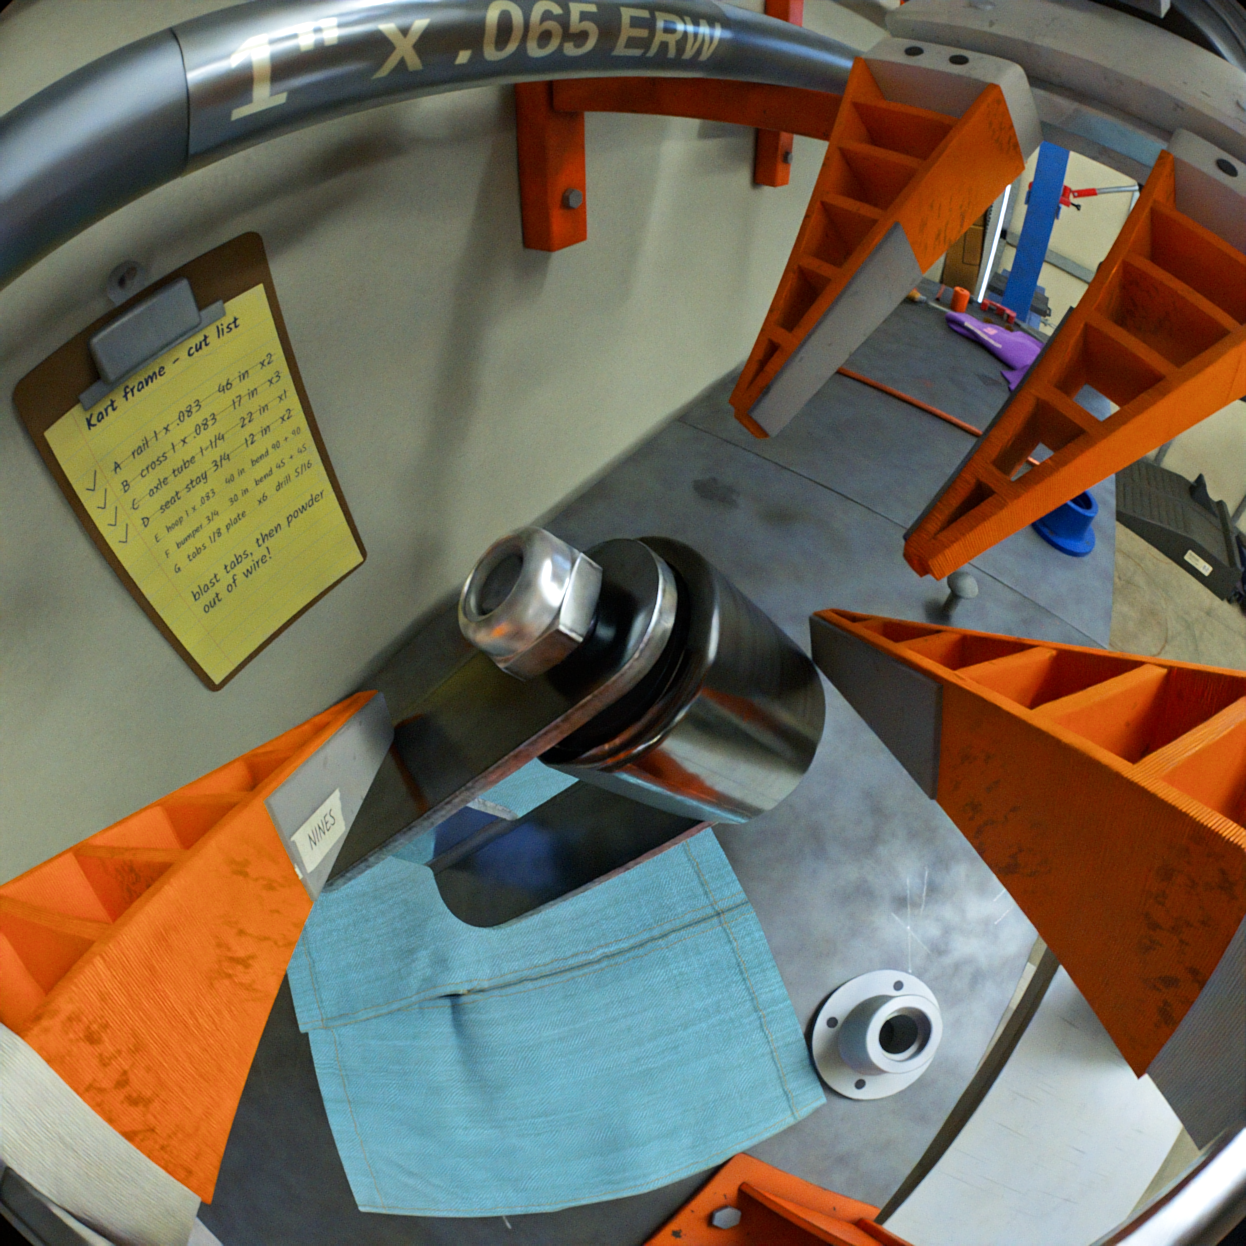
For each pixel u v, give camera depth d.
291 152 0.211
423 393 0.395
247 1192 0.194
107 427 0.207
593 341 0.519
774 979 0.326
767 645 0.085
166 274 0.198
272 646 0.386
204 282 0.215
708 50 0.090
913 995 0.275
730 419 0.687
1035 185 0.892
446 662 0.478
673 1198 0.234
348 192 0.256
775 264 0.727
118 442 0.217
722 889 0.365
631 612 0.075
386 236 0.296
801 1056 0.292
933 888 0.359
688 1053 0.298
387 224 0.291
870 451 0.658
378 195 0.273
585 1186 0.238
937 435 0.689
